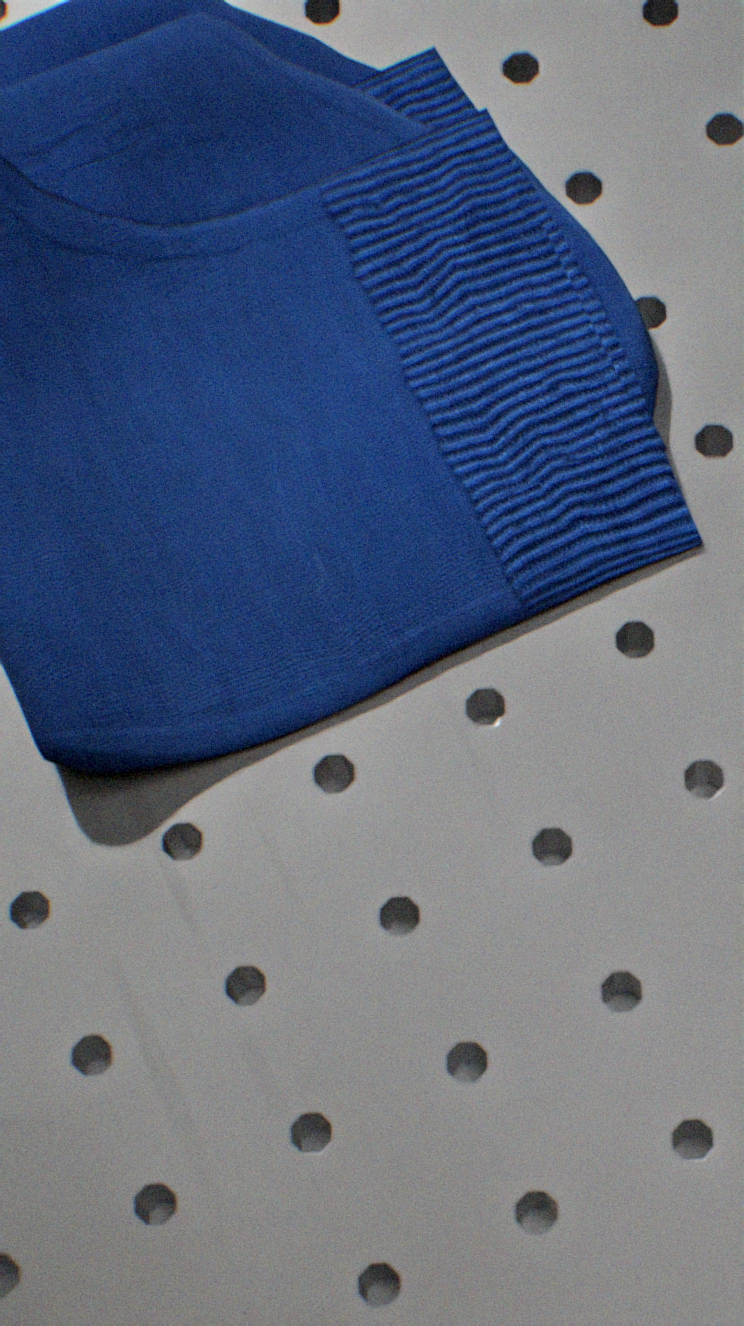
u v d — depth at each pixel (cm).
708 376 52.2
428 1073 49.0
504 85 53.8
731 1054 49.0
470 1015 49.2
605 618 51.0
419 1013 49.2
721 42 54.0
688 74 53.8
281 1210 48.3
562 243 52.1
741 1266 48.1
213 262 51.8
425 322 51.6
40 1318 47.9
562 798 50.2
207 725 50.1
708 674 50.8
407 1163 48.6
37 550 49.6
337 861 49.9
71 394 50.6
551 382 51.3
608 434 51.2
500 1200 48.4
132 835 50.0
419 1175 48.5
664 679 50.8
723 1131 48.7
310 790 50.2
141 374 51.0
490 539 50.7
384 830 50.0
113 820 50.1
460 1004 49.3
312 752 50.4
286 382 51.3
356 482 50.8
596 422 51.2
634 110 53.6
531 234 52.0
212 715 50.1
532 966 49.4
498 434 51.0
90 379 50.8
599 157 53.4
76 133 52.1
